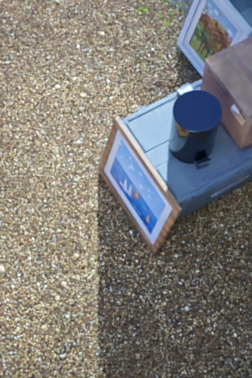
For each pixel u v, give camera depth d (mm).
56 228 2934
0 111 3152
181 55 3298
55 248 2893
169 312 2798
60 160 3062
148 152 2708
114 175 2938
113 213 2960
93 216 2953
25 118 3134
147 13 3383
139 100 3189
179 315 2792
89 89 3211
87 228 2937
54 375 2688
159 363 2721
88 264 2870
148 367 2709
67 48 3290
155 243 2831
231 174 2683
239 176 2865
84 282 2839
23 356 2719
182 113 2496
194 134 2482
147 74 3251
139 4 3404
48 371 2698
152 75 3250
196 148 2577
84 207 2972
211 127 2476
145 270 2870
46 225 2932
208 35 3109
